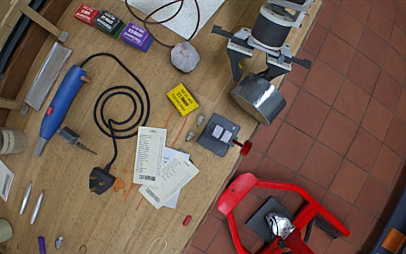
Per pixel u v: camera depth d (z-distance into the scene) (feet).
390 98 4.415
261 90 1.462
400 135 4.389
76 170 1.753
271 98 1.466
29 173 1.751
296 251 3.288
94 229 1.738
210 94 1.772
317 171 4.367
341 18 4.468
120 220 1.741
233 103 1.770
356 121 4.398
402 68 4.439
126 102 1.770
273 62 1.389
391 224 3.807
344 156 4.380
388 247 3.780
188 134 1.723
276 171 4.367
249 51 1.389
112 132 1.723
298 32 1.789
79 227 1.738
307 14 1.776
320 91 4.415
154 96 1.771
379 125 4.396
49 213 1.741
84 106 1.769
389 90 4.421
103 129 1.763
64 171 1.753
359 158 4.374
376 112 4.404
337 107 4.407
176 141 1.761
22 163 1.754
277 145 4.382
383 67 4.437
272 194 4.353
